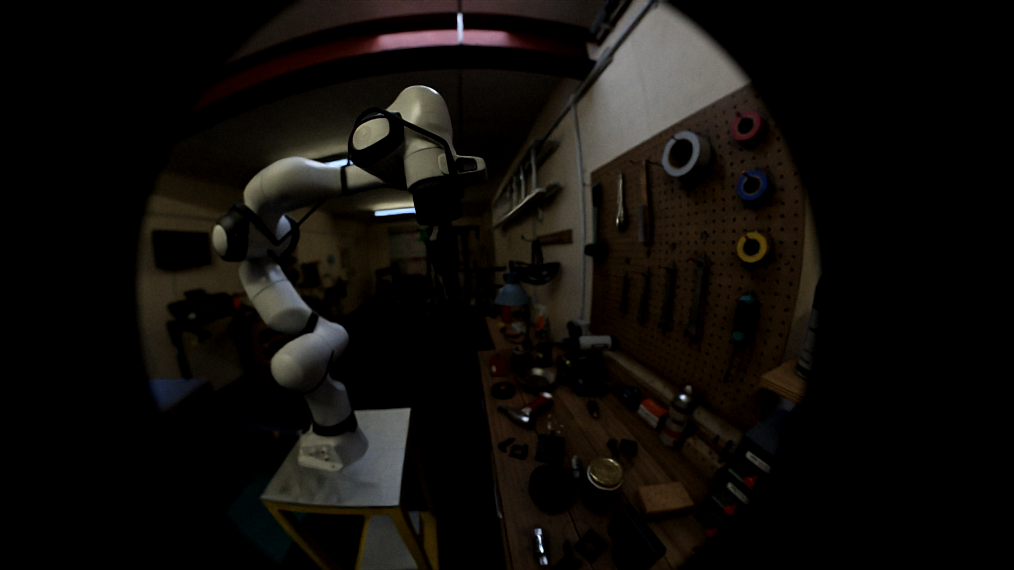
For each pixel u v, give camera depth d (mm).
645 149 545
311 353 413
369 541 616
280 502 330
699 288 420
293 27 485
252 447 1175
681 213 465
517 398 755
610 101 668
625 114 612
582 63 681
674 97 405
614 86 621
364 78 897
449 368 2718
